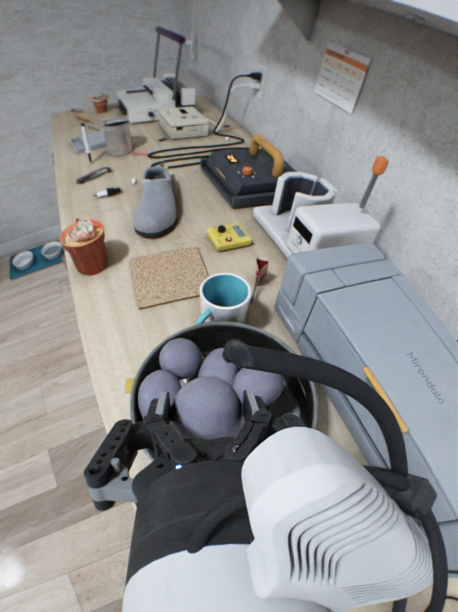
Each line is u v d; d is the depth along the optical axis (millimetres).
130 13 849
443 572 88
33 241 1639
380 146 592
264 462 70
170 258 605
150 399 378
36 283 1548
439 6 192
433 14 204
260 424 194
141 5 837
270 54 697
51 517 1108
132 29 916
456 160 468
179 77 1233
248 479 71
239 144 910
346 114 617
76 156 747
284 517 62
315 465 63
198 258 618
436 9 196
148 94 924
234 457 159
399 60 434
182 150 834
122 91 920
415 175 560
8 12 626
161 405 216
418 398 403
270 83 768
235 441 176
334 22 483
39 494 1132
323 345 490
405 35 392
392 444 89
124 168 743
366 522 69
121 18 853
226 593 76
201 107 1045
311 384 447
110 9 799
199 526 90
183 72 1207
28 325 1432
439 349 450
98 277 560
